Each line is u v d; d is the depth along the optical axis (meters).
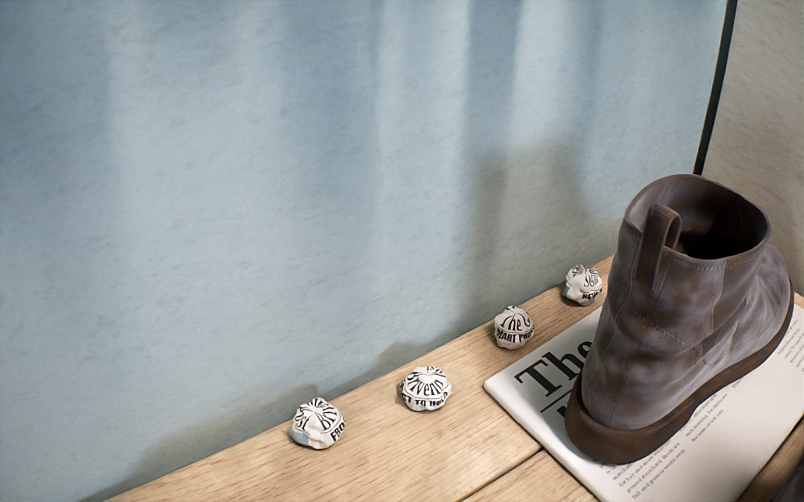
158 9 0.225
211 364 0.348
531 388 0.397
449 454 0.369
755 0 0.421
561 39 0.364
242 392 0.376
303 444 0.369
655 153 0.505
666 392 0.298
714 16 0.450
